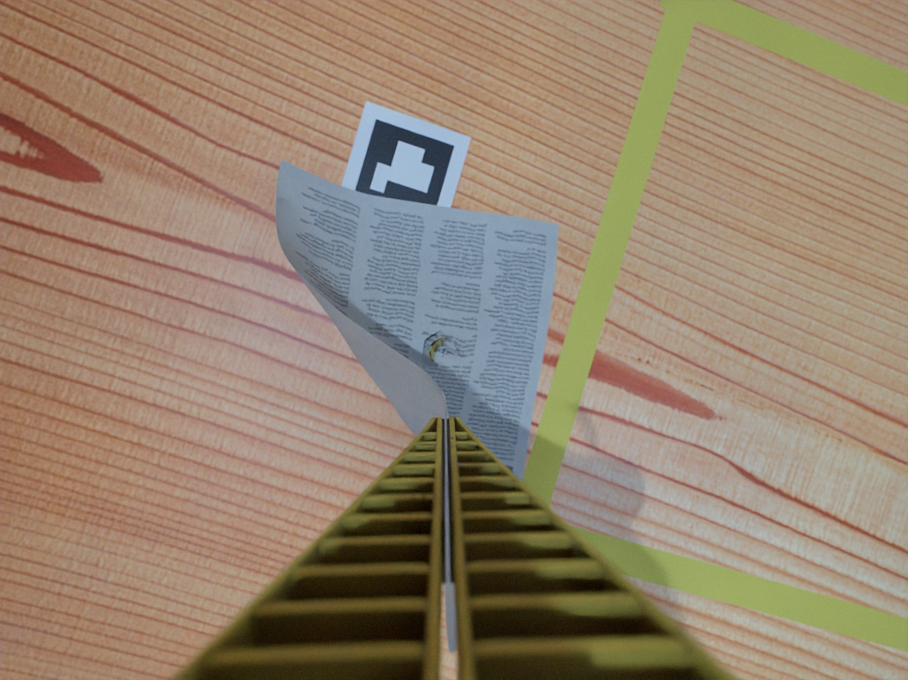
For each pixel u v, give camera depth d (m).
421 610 0.066
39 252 0.271
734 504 0.321
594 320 0.309
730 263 0.320
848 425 0.331
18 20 0.270
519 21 0.303
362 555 0.083
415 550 0.083
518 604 0.067
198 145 0.280
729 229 0.320
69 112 0.272
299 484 0.287
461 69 0.299
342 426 0.290
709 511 0.319
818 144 0.328
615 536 0.311
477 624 0.067
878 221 0.333
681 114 0.316
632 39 0.312
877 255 0.333
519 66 0.303
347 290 0.267
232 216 0.283
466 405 0.293
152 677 0.278
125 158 0.276
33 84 0.270
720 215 0.320
